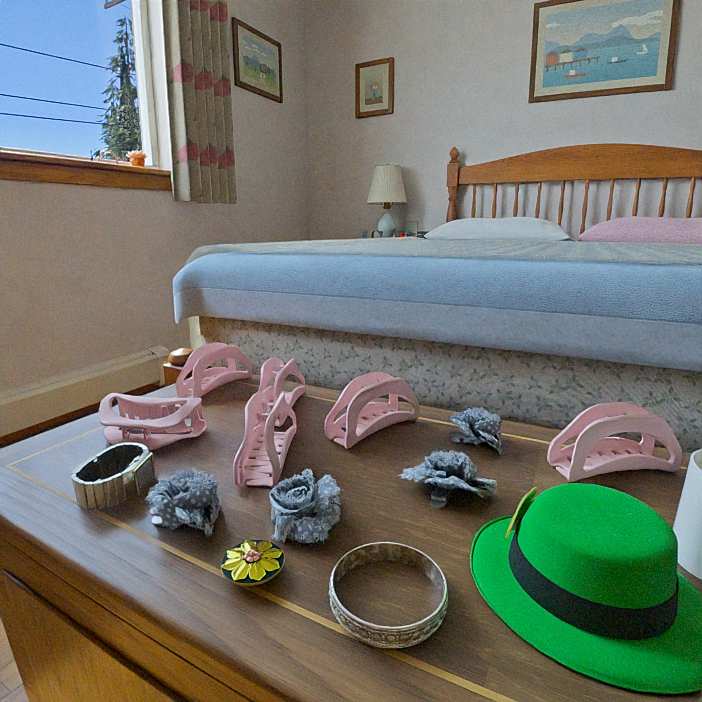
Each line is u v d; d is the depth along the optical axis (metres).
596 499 0.247
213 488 0.314
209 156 2.011
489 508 0.327
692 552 0.254
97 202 1.661
